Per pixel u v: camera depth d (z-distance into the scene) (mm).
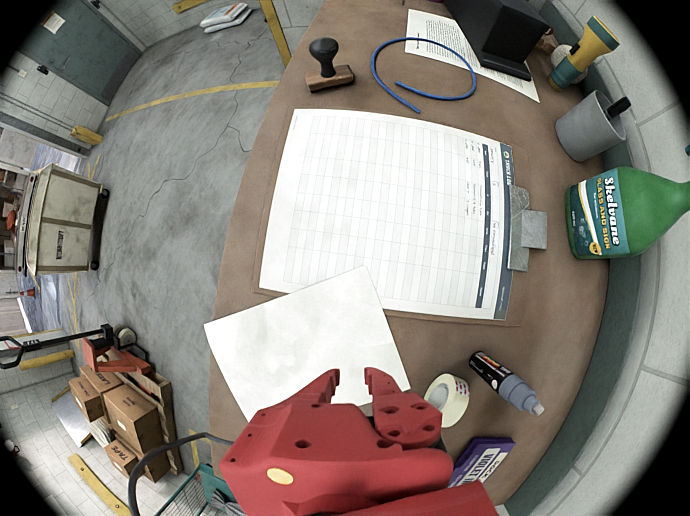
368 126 222
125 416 843
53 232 800
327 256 221
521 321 197
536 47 196
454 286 207
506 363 200
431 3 227
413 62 226
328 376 115
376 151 220
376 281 215
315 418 56
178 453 1188
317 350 222
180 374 1224
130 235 1318
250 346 229
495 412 196
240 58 1296
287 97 240
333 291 218
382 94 228
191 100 1319
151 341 1260
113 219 1359
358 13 239
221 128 1263
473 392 203
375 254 216
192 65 1361
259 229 235
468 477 177
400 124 219
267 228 228
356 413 57
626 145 117
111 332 1047
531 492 137
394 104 226
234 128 1251
